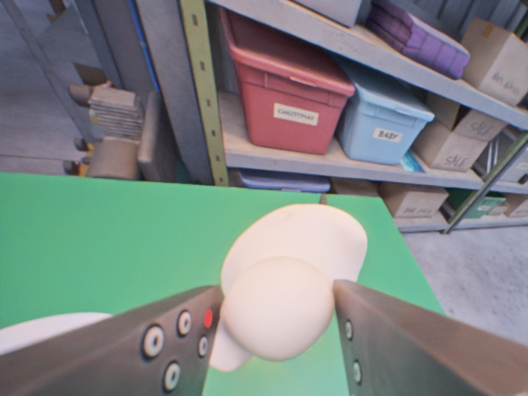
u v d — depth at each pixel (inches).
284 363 15.34
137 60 39.41
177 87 41.25
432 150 58.76
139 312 2.14
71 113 46.63
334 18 28.82
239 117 41.41
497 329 66.98
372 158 48.68
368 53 31.11
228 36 28.51
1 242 13.70
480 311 69.05
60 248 14.63
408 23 32.99
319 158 43.00
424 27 33.29
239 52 26.84
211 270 17.36
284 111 34.44
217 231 19.61
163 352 2.04
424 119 44.15
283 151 39.95
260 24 38.77
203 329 2.97
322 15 28.34
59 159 48.98
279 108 33.84
